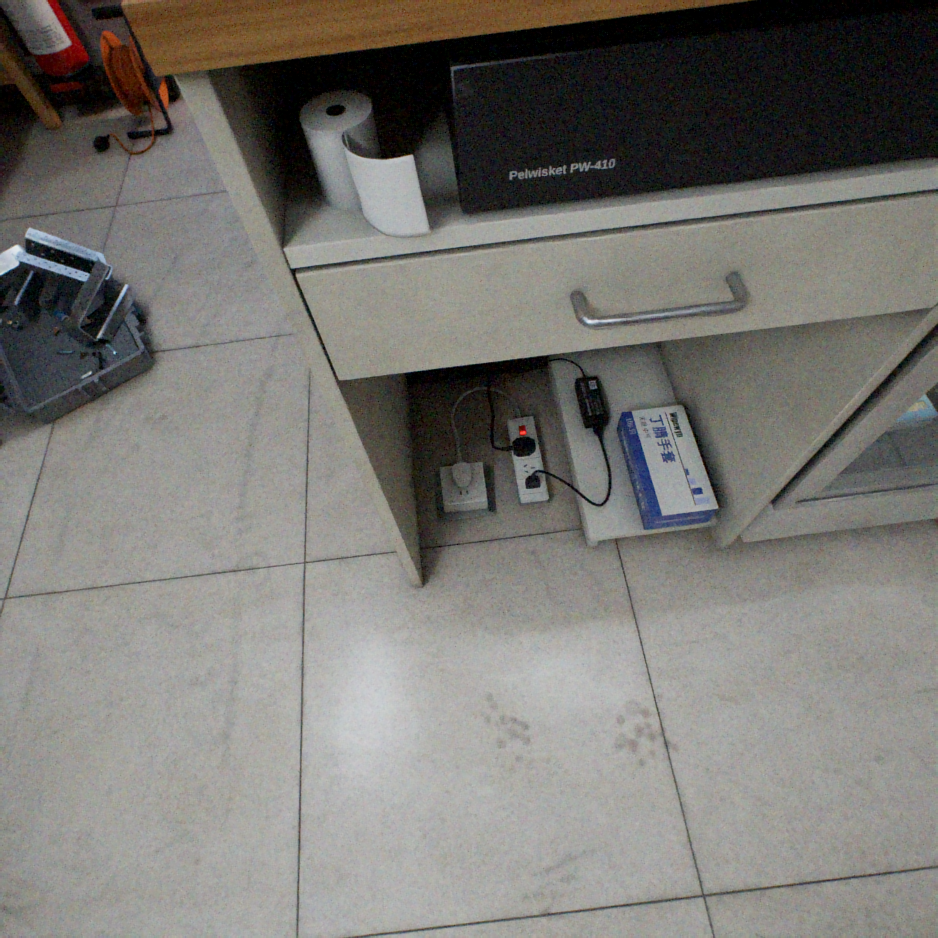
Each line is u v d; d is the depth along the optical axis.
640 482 1.038
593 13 0.281
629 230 0.416
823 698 0.944
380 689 0.994
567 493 1.150
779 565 1.054
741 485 0.944
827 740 0.915
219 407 1.304
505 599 1.056
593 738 0.938
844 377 0.659
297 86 0.494
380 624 1.048
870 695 0.942
